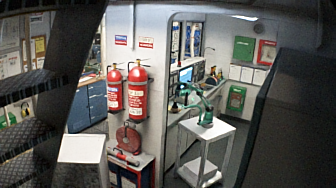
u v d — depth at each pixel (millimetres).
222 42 4071
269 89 438
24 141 653
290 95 410
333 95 433
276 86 463
